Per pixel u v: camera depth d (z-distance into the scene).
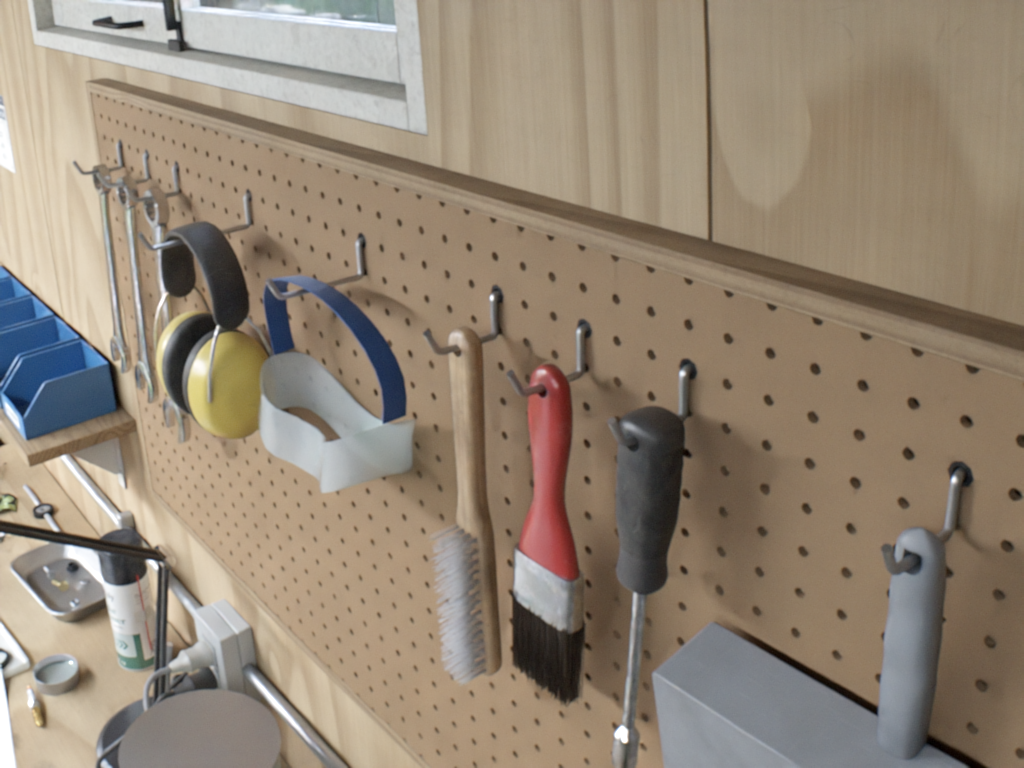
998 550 0.408
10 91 1.693
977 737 0.425
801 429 0.493
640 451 0.534
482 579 0.700
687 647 0.539
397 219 0.767
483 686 0.790
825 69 0.472
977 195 0.418
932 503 0.434
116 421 1.479
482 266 0.691
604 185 0.614
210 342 0.931
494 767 0.798
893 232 0.457
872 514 0.464
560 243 0.621
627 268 0.578
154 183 1.164
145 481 1.506
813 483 0.492
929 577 0.405
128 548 1.245
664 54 0.555
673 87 0.554
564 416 0.599
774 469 0.512
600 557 0.642
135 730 1.115
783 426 0.502
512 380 0.592
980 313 0.425
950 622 0.433
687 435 0.561
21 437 1.460
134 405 1.473
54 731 1.347
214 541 1.241
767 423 0.511
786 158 0.501
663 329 0.562
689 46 0.539
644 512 0.537
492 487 0.730
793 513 0.505
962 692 0.430
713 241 0.550
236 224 1.004
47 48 1.478
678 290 0.548
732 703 0.497
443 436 0.771
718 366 0.533
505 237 0.665
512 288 0.669
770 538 0.521
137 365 1.213
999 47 0.398
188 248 0.994
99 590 1.645
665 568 0.552
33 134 1.628
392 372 0.745
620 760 0.579
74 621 1.575
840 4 0.459
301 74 0.924
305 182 0.872
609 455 0.619
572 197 0.639
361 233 0.813
